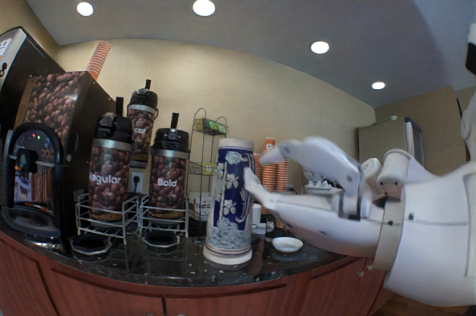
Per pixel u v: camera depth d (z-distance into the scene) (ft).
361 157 4.401
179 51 3.319
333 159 0.319
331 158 0.322
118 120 1.514
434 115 2.806
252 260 1.506
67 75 1.189
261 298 1.266
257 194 0.552
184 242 1.792
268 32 2.961
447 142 2.382
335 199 0.330
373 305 2.011
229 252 1.428
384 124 3.596
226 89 3.585
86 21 1.938
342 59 3.297
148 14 2.332
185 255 1.473
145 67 3.081
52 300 0.614
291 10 2.238
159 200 1.939
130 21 2.410
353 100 4.942
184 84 3.323
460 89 2.636
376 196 1.123
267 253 1.680
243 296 1.219
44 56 1.265
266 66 3.939
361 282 1.756
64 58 2.370
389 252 0.220
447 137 2.374
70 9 1.376
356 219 0.311
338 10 1.912
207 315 1.108
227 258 1.409
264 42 3.311
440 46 1.857
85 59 2.600
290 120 4.007
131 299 0.935
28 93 0.958
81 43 2.522
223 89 3.565
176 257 1.399
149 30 2.825
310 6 2.030
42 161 1.065
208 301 1.128
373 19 1.754
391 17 1.472
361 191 1.180
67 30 1.907
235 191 1.523
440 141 2.648
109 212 1.416
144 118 2.342
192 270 1.215
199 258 1.455
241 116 3.641
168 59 3.239
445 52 1.875
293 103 4.079
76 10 1.487
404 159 0.883
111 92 2.843
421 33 1.329
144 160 2.391
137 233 1.768
